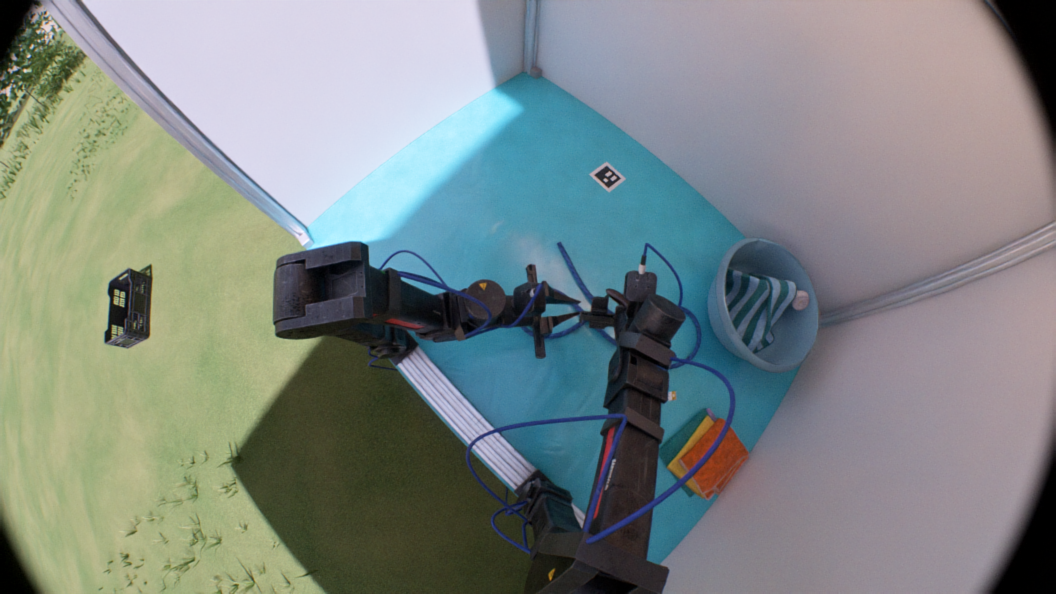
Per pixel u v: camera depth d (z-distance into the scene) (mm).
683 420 662
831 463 403
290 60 434
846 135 399
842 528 290
